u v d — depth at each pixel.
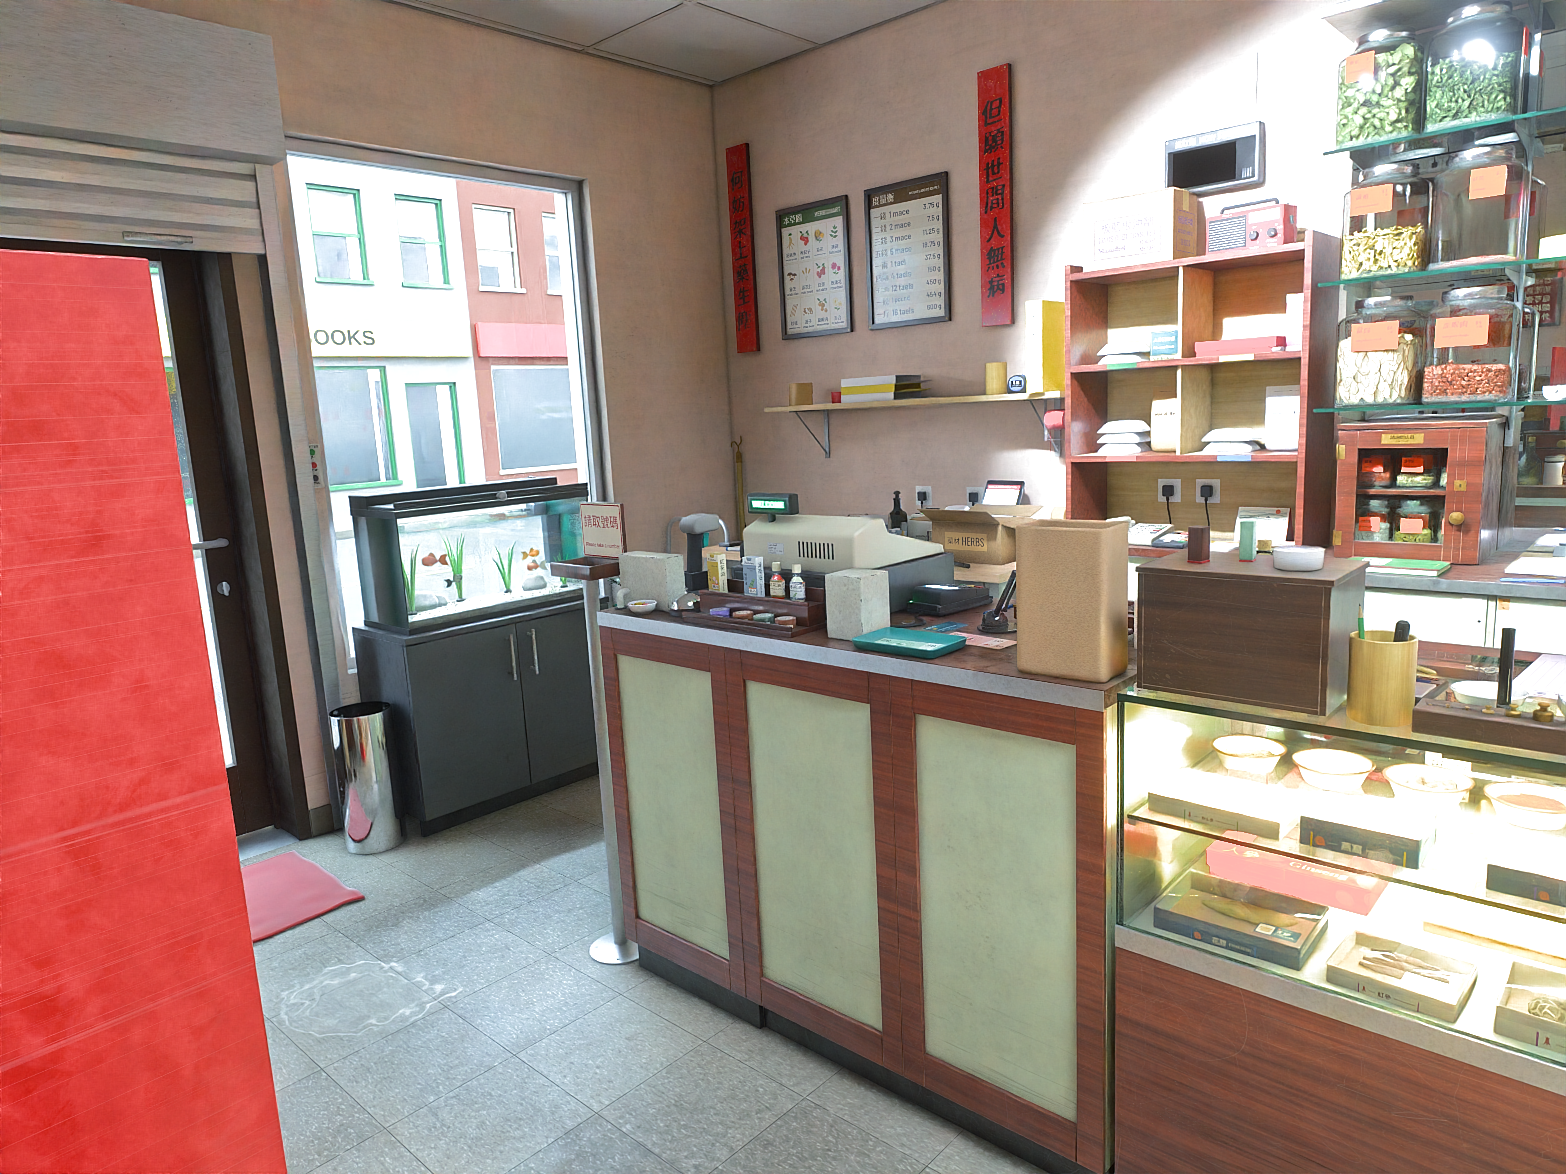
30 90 2.693
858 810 1.997
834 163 4.288
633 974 2.603
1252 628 1.443
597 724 2.610
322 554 3.465
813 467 4.639
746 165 4.589
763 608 2.177
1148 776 1.741
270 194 3.255
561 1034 2.365
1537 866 1.321
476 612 3.609
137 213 3.003
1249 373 3.294
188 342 3.367
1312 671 1.398
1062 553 1.628
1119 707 1.632
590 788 3.928
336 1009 2.516
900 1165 1.904
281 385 3.400
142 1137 0.648
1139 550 3.319
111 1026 0.630
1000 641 1.937
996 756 1.756
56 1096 0.611
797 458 4.696
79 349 0.590
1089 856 1.651
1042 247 3.718
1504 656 1.328
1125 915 1.715
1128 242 3.262
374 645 3.539
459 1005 2.505
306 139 3.465
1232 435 3.226
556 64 4.084
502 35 3.901
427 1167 1.962
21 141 2.790
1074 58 3.527
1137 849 1.731
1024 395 3.585
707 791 2.305
